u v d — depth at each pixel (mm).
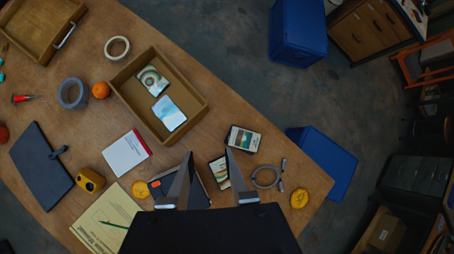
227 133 655
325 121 1635
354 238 1664
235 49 1514
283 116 1559
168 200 119
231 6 1531
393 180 1521
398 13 942
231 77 1496
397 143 1838
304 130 1268
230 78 1494
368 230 1477
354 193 1673
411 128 1917
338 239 1623
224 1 1522
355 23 1286
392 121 1831
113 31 598
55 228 521
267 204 108
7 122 499
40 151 512
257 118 677
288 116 1567
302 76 1613
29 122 523
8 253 986
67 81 521
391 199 1657
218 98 656
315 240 1571
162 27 1417
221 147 649
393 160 1664
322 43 1311
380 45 1264
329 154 1269
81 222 540
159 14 1416
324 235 1591
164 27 1419
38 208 512
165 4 1428
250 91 1518
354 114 1708
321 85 1647
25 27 513
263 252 75
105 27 593
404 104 1903
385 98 1823
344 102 1690
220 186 627
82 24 575
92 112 576
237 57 1514
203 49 1468
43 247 1121
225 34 1506
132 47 610
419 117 1975
